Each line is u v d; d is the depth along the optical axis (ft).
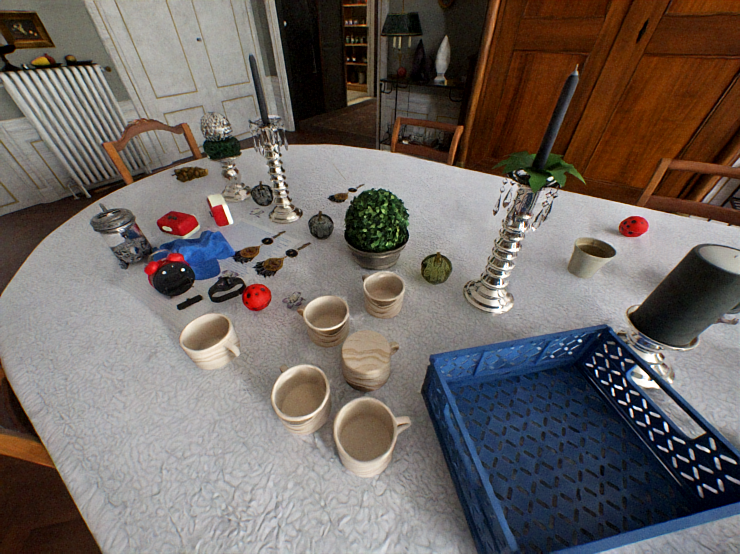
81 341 2.167
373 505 1.429
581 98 6.280
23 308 2.429
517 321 2.268
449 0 8.194
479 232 3.197
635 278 2.616
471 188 3.995
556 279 2.619
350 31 20.431
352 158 4.892
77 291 2.573
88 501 1.457
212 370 1.983
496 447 1.588
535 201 1.817
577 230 3.199
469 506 1.344
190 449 1.619
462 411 1.732
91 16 8.297
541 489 1.449
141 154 9.899
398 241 2.616
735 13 4.721
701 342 2.110
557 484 1.487
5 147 7.925
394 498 1.449
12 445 1.609
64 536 3.207
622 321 2.258
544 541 1.309
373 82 19.333
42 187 8.751
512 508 1.417
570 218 3.382
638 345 1.849
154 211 3.627
